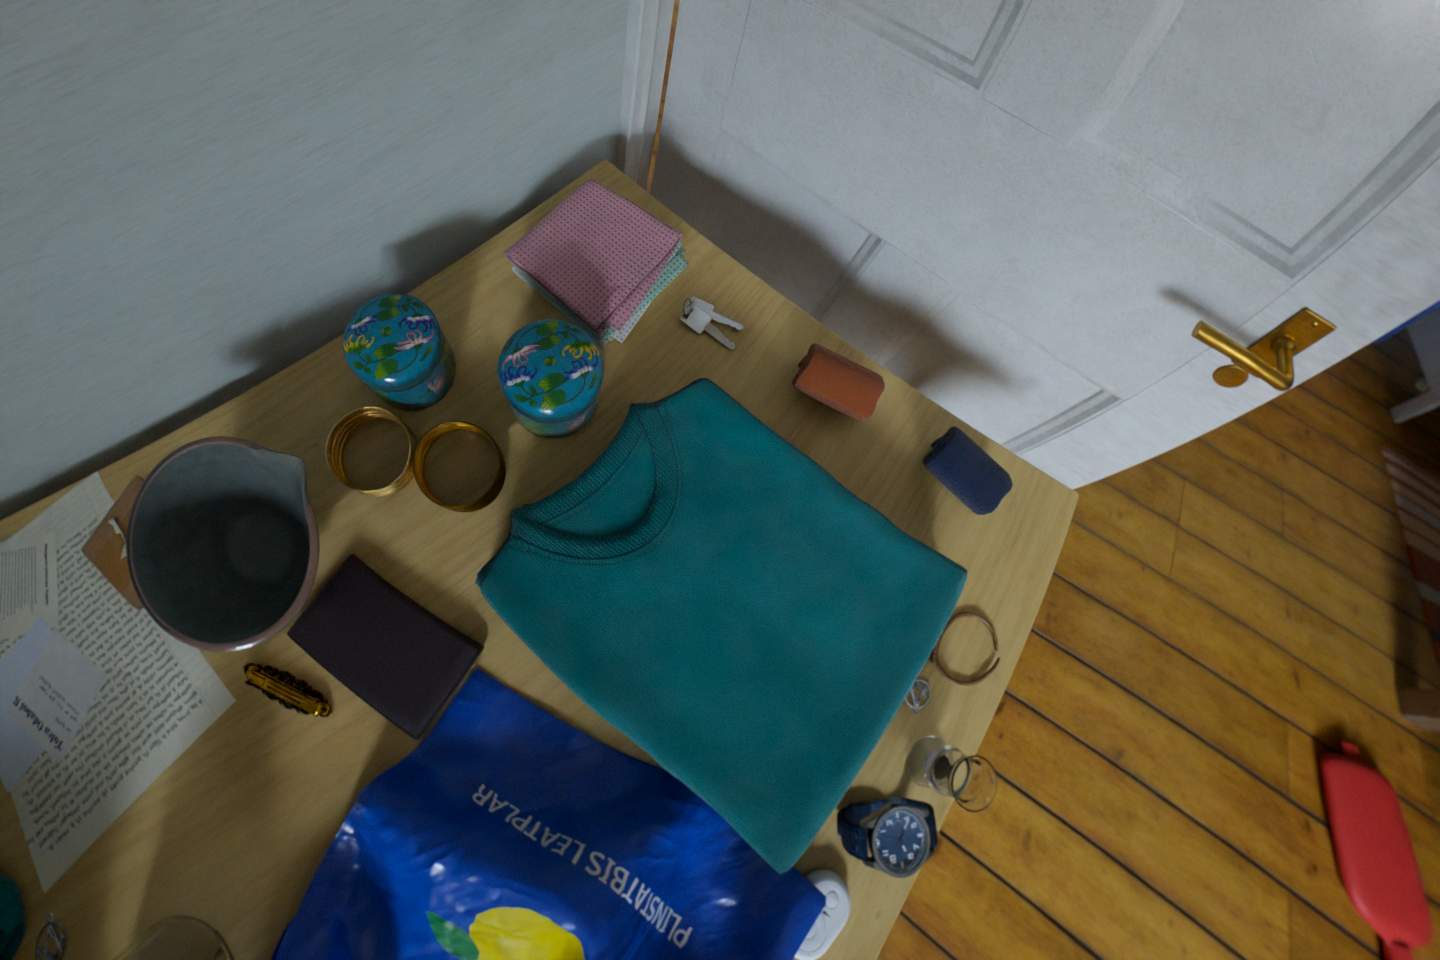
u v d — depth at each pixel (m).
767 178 0.754
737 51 0.693
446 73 0.502
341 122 0.434
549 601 0.270
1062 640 0.449
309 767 0.148
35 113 0.240
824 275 0.725
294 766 0.146
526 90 0.601
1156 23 0.308
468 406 0.451
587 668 0.223
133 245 0.320
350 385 0.453
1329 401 0.588
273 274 0.439
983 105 0.452
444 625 0.265
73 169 0.269
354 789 0.142
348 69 0.419
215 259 0.384
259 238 0.413
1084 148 0.380
